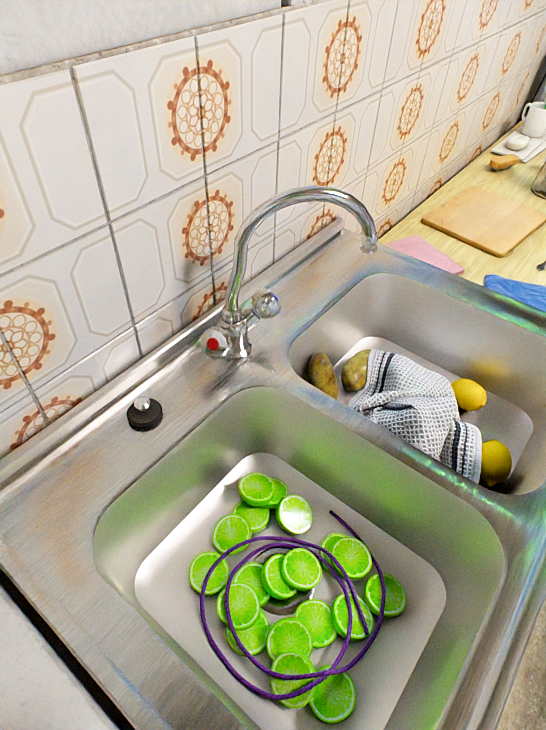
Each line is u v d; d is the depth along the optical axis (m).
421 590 0.645
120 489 0.565
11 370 0.516
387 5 0.749
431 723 0.426
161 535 0.666
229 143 0.615
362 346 0.961
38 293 0.498
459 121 1.265
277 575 0.635
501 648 0.459
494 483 0.737
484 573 0.551
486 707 0.424
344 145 0.849
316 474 0.732
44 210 0.459
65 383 0.588
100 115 0.457
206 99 0.551
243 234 0.585
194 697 0.427
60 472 0.578
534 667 1.187
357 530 0.699
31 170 0.431
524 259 1.096
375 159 0.974
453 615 0.583
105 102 0.455
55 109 0.423
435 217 1.190
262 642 0.588
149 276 0.616
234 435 0.719
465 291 0.845
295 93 0.673
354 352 0.946
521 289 1.007
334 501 0.722
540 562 0.515
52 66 0.406
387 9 0.754
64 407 0.607
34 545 0.516
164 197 0.574
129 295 0.604
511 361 0.825
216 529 0.680
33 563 0.503
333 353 0.897
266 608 0.624
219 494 0.729
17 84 0.389
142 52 0.461
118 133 0.482
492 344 0.831
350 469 0.674
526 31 1.347
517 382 0.838
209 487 0.719
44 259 0.484
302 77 0.669
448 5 0.907
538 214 1.213
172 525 0.678
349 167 0.903
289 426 0.715
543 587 0.496
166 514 0.659
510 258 1.098
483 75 1.242
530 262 1.089
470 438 0.754
